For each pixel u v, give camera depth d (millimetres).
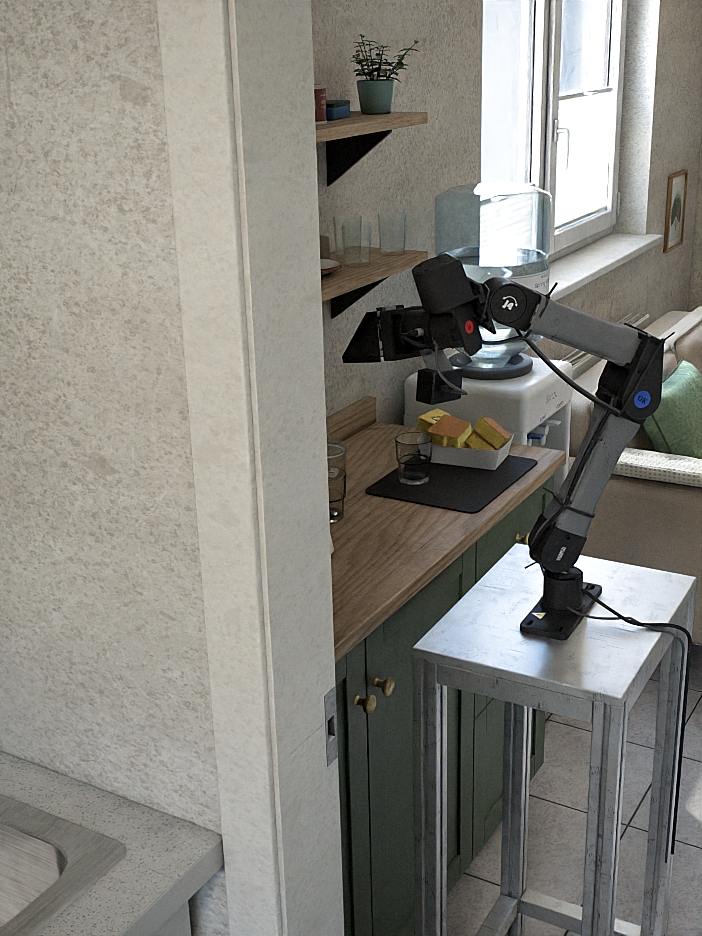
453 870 2433
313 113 1127
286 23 1067
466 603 1902
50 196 1173
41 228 1193
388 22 2602
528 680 1691
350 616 1876
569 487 1770
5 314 1259
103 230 1152
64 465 1287
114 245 1151
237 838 1320
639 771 2944
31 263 1216
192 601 1254
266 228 1090
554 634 1782
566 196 4067
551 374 2808
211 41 1008
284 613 1228
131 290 1159
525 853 2320
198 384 1138
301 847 1342
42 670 1421
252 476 1146
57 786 1441
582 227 4170
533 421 2723
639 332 1715
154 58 1058
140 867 1298
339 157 2452
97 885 1272
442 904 1946
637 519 3195
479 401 2727
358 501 2326
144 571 1276
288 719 1270
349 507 2298
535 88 3726
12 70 1146
